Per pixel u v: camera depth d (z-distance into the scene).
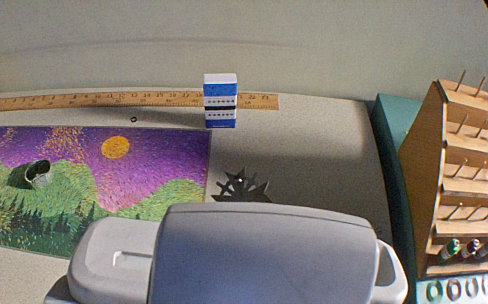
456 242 0.309
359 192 0.492
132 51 0.654
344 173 0.516
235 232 0.085
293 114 0.602
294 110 0.607
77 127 0.678
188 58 0.641
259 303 0.083
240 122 0.613
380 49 0.491
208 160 0.580
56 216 0.575
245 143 0.587
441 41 0.411
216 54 0.618
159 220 0.537
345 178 0.511
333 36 0.509
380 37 0.471
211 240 0.086
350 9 0.451
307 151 0.554
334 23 0.486
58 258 0.532
